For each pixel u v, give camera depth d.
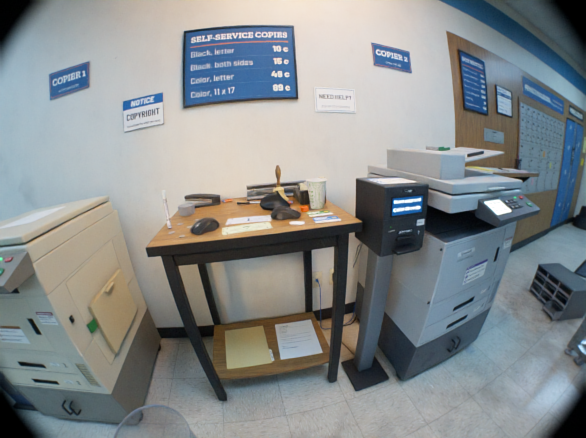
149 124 0.996
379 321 0.976
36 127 0.796
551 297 1.100
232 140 1.126
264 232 0.706
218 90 1.028
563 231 2.316
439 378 0.926
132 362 0.838
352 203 1.365
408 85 1.230
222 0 0.874
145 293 1.238
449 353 0.978
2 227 0.482
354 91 1.175
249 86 1.055
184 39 0.894
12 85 0.674
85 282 0.660
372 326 0.975
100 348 0.640
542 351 0.822
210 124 1.078
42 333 0.467
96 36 0.758
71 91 0.808
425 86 1.254
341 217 0.805
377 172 1.101
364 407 0.867
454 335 0.922
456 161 0.701
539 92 1.536
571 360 0.689
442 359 0.977
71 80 0.789
